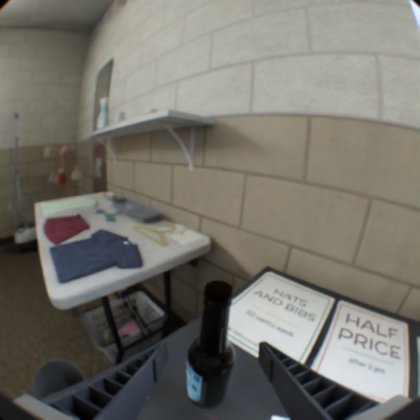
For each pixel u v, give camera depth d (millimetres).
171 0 733
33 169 1907
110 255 604
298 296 474
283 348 318
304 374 67
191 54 730
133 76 1074
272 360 91
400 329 299
